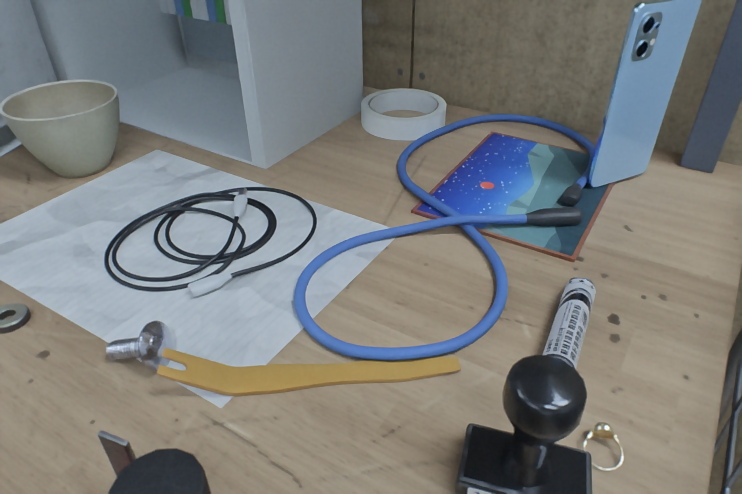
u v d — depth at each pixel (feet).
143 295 1.319
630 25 1.405
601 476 0.936
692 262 1.406
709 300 1.290
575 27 1.940
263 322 1.241
